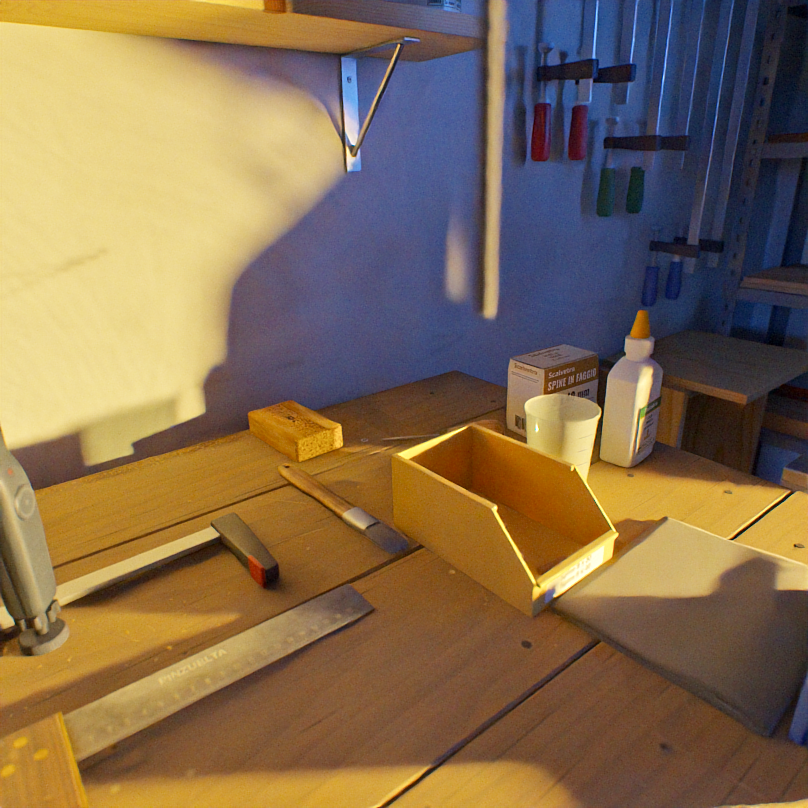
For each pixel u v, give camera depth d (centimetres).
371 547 53.7
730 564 49.1
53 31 57.8
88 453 70.5
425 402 85.8
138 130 64.5
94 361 67.8
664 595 45.9
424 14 63.0
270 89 71.8
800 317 162.3
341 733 36.2
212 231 72.0
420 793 32.6
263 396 82.6
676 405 116.2
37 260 62.1
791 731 34.8
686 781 32.9
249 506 60.7
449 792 32.6
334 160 79.4
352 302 87.1
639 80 112.5
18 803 31.1
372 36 65.6
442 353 101.2
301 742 35.7
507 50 92.2
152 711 37.2
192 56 65.7
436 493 50.1
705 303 152.7
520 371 72.0
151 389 72.7
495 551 46.1
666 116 120.6
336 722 36.9
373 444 73.4
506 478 58.1
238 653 41.7
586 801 32.0
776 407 148.5
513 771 33.7
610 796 32.2
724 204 122.5
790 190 156.8
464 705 37.8
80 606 47.3
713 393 112.0
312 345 84.9
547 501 54.7
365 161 82.2
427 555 52.4
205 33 61.9
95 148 62.5
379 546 53.2
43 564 41.9
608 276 123.9
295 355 83.7
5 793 31.6
